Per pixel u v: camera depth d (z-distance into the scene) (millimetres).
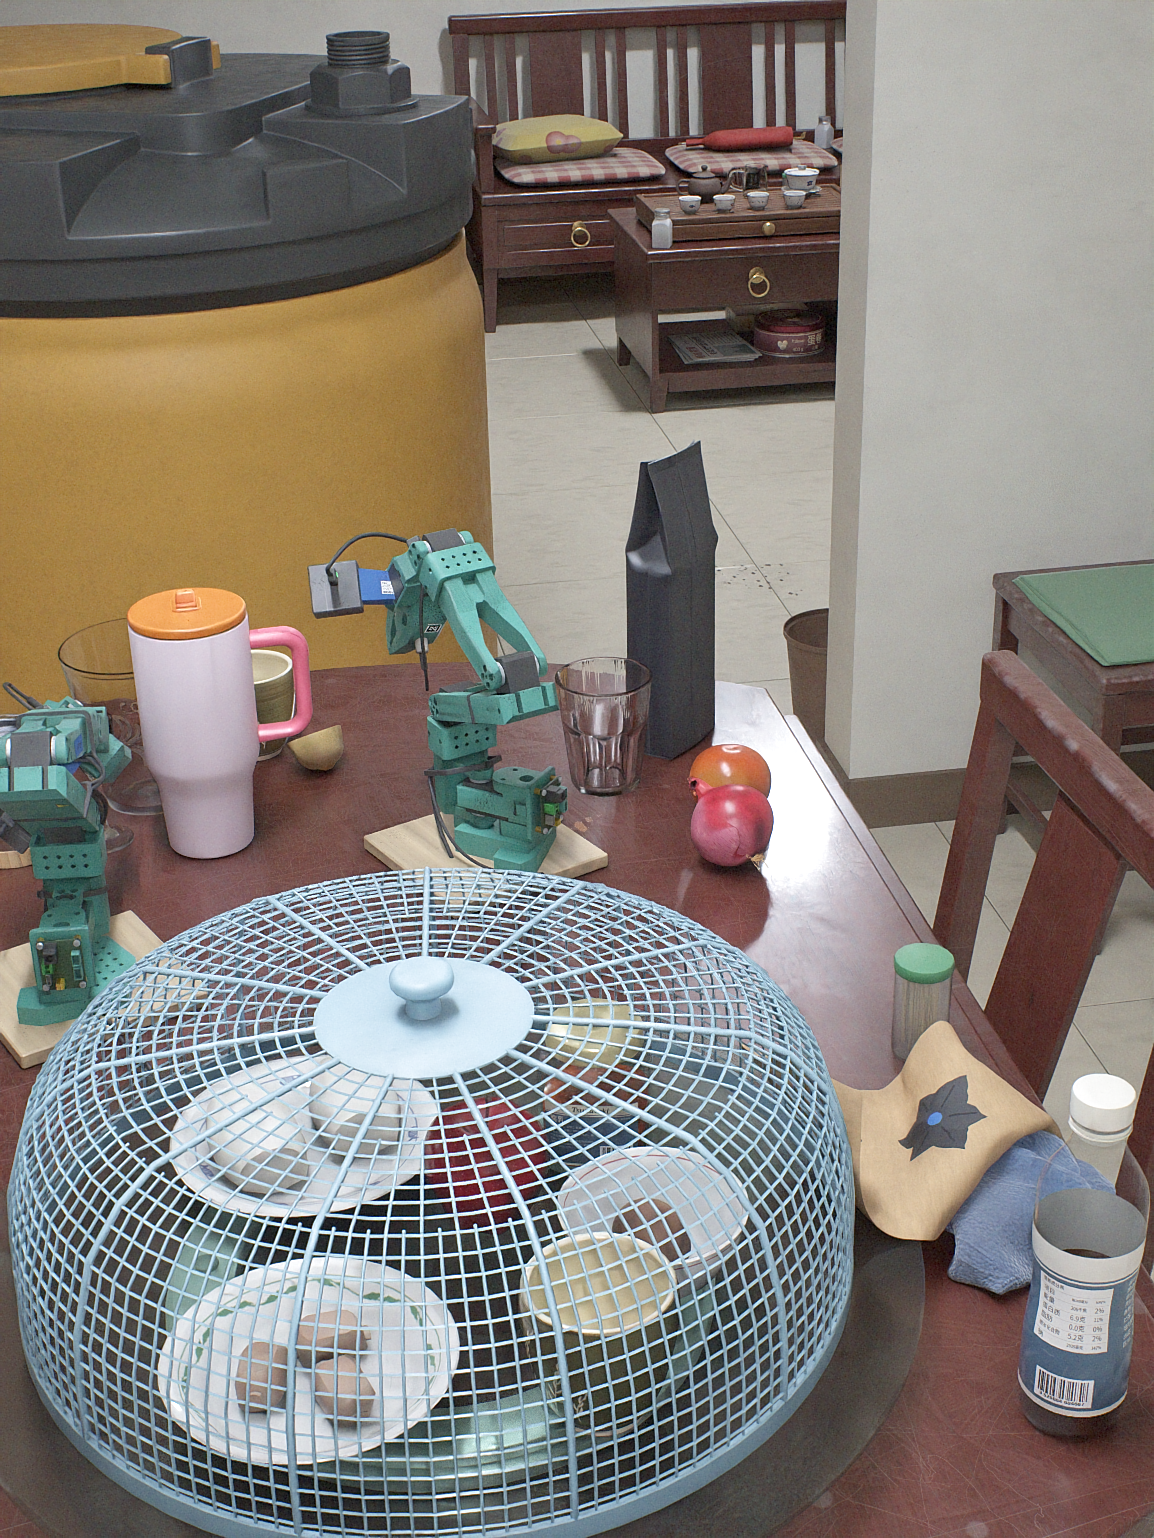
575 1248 1080
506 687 1702
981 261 3126
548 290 6908
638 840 1877
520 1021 1233
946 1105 1393
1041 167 3079
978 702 3449
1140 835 1557
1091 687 2999
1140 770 3544
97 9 6442
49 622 2880
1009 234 3115
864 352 3160
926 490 3271
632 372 6008
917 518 3289
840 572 3406
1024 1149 1373
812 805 1930
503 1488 1077
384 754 2046
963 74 3002
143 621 1773
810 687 3636
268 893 1806
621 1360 1124
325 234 2746
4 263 2673
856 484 3269
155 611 1796
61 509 2802
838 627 3449
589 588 4510
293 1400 1063
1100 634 3048
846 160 3156
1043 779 3520
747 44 6731
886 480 3253
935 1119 1389
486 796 1804
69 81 2879
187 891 1813
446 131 2891
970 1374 1261
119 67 2919
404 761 2031
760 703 2133
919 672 3407
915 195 3067
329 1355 1207
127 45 3015
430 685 2191
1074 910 1673
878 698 3415
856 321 3186
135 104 2823
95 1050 1232
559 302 6761
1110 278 3171
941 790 3496
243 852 1874
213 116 2758
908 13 2952
